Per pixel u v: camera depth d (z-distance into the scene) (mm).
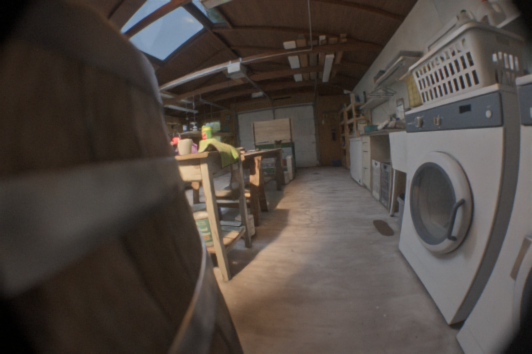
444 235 502
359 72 3535
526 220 166
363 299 699
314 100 5471
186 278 127
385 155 2180
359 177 2868
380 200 2006
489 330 170
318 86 5359
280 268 1070
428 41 1106
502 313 155
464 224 405
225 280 965
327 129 5524
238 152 1125
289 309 726
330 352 462
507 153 252
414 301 576
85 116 64
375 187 2142
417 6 1047
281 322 651
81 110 62
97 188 66
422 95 765
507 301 156
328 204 2176
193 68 4050
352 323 577
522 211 183
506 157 255
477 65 316
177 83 3247
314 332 573
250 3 2035
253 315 703
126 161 94
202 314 124
